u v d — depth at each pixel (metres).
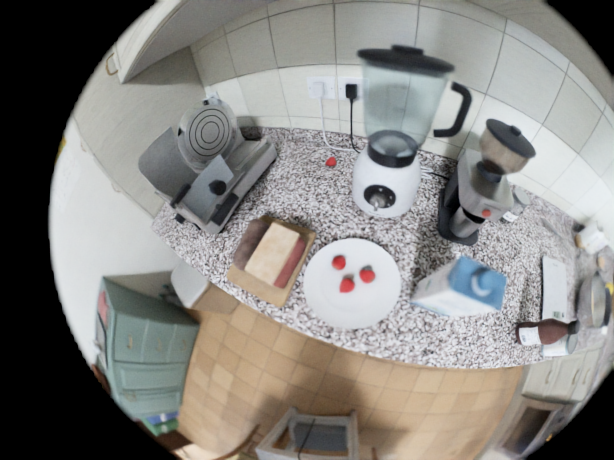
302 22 0.252
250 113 0.591
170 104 0.365
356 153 0.593
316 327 0.329
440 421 0.616
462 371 0.843
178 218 0.403
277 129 0.621
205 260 0.397
